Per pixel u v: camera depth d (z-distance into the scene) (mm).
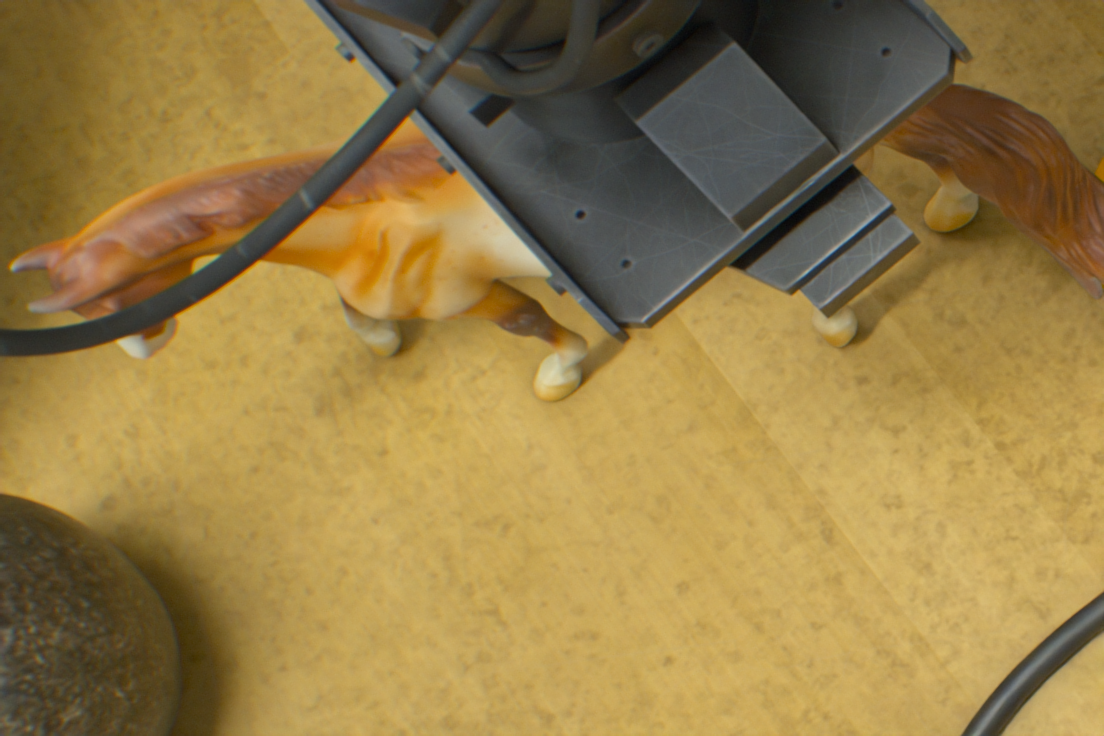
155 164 754
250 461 723
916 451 697
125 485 726
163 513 722
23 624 625
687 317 717
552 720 690
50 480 730
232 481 722
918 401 701
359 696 699
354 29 569
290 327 733
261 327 734
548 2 487
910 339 706
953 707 676
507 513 708
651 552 699
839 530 694
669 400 711
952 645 681
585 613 697
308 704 700
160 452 728
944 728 675
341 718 698
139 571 675
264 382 729
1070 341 700
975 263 710
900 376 703
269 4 764
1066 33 725
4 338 414
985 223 712
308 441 722
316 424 723
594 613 696
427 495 713
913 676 680
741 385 709
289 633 707
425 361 724
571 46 476
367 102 750
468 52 505
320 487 718
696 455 705
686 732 684
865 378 705
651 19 506
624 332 542
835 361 707
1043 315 703
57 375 739
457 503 711
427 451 716
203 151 753
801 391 706
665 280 542
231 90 758
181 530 720
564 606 698
